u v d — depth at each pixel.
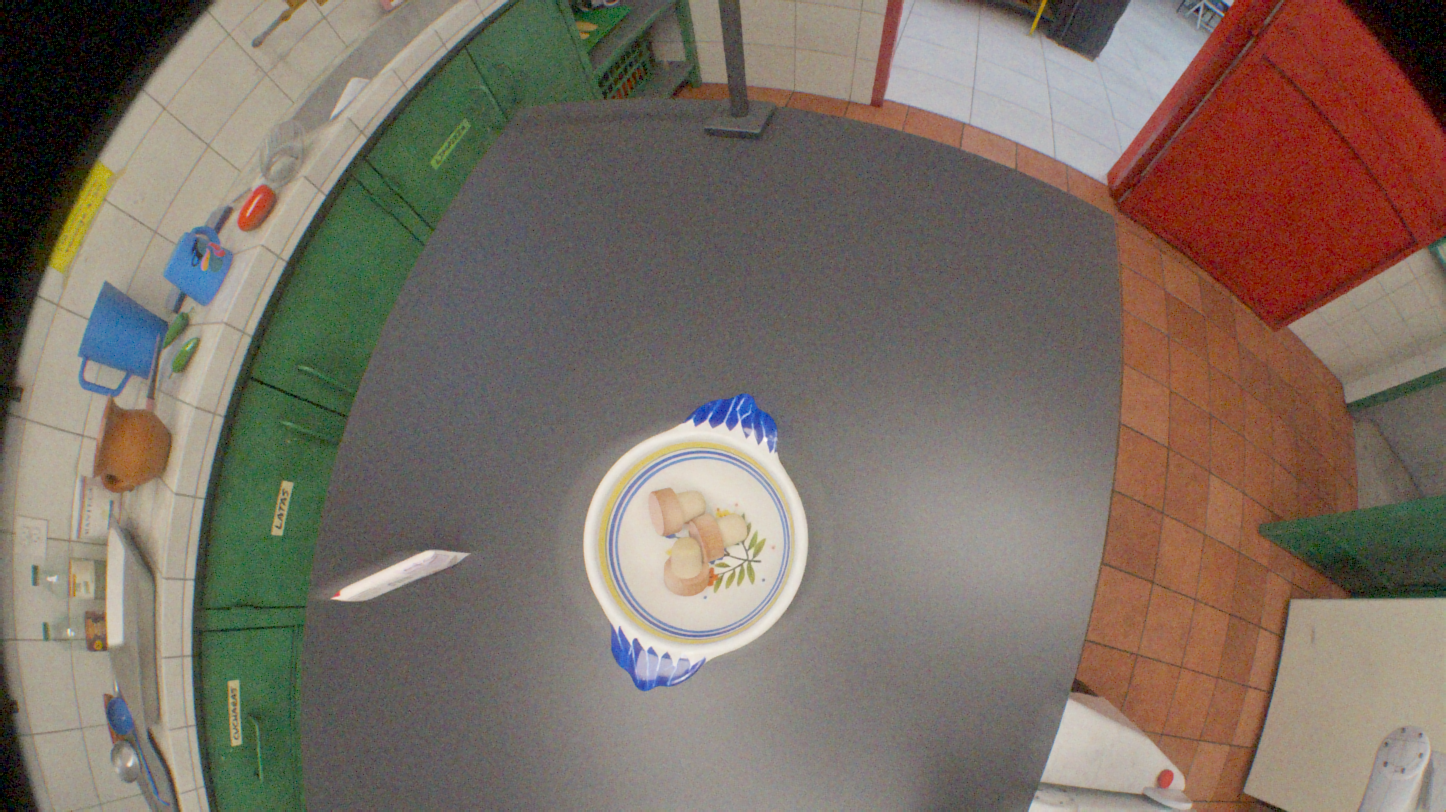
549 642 0.347
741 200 0.369
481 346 0.363
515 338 0.363
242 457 0.379
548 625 0.348
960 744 0.339
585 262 0.367
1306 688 0.877
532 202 0.374
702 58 1.106
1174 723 1.078
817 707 0.342
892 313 0.360
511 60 0.503
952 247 0.364
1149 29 1.339
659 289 0.364
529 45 0.511
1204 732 1.072
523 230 0.371
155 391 0.266
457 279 0.369
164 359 0.270
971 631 0.344
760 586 0.318
